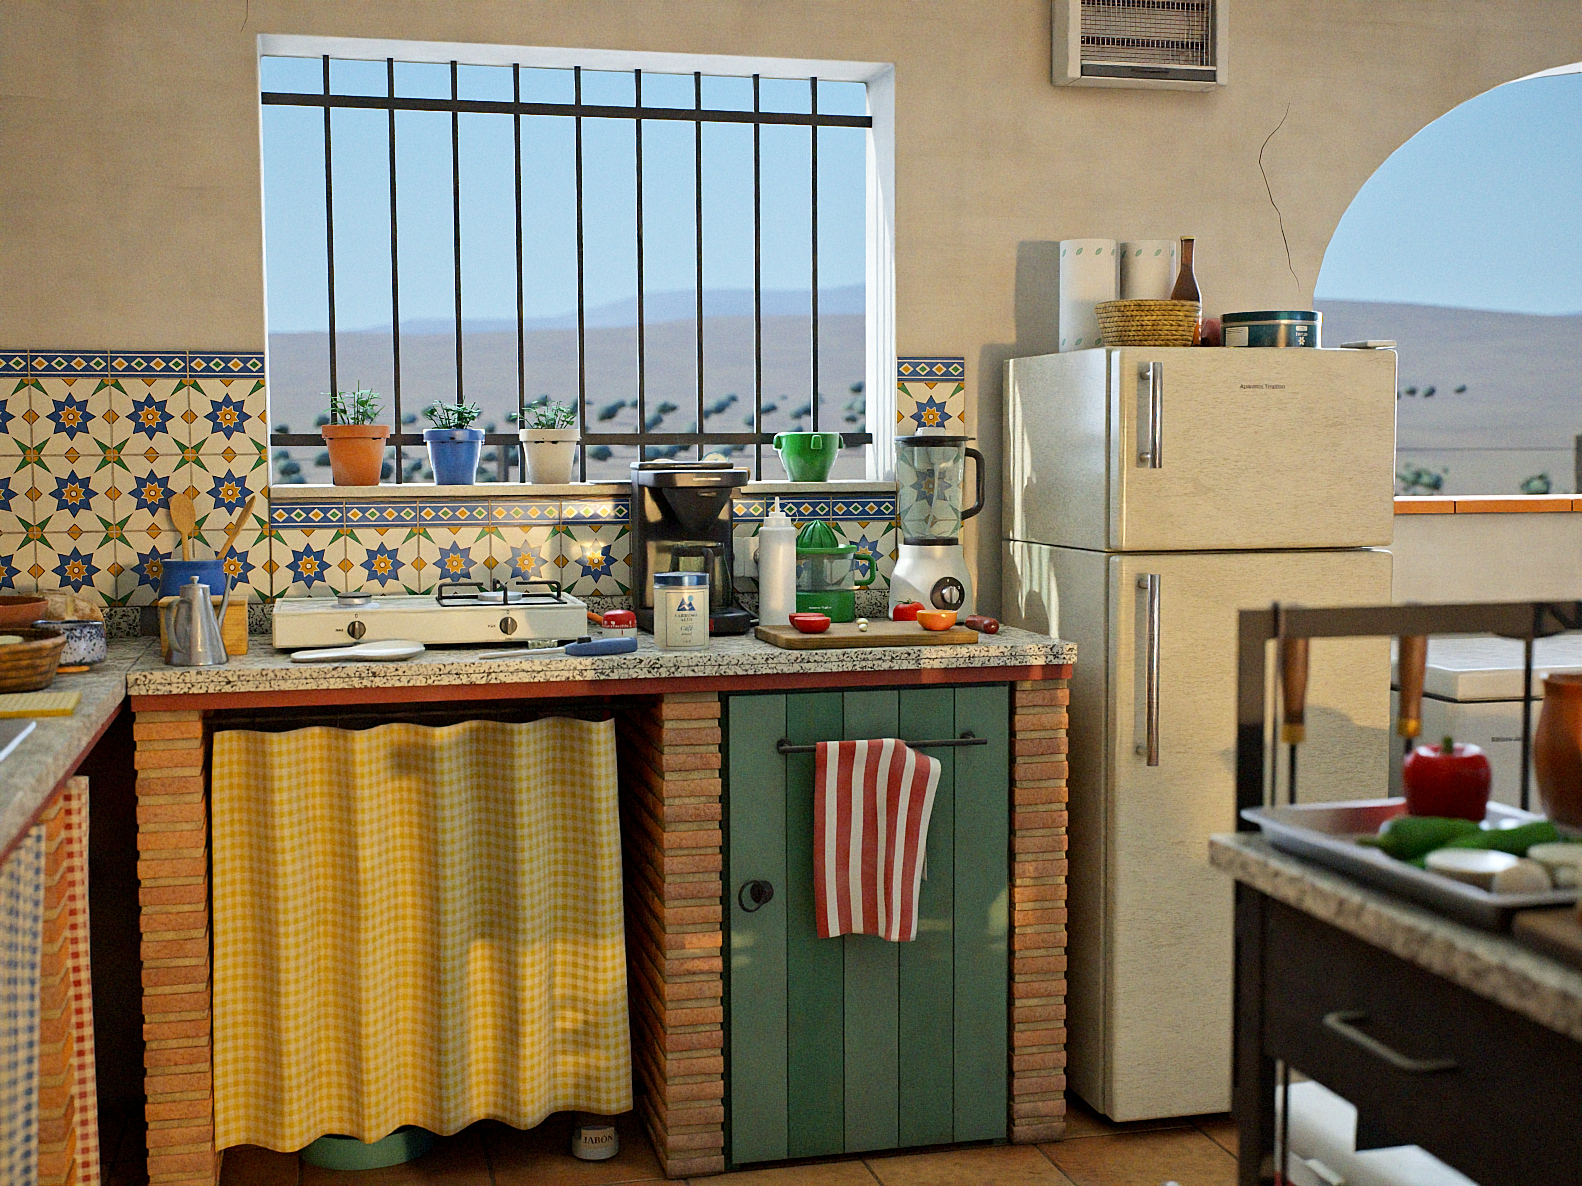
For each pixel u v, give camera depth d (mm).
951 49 3872
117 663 3117
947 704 3341
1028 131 3925
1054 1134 3455
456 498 3700
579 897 3278
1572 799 1757
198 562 3411
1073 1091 3731
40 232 3480
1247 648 1799
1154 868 3419
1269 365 3399
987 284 3929
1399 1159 2097
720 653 3230
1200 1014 3463
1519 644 3987
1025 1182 3271
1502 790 3584
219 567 3449
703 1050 3285
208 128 3537
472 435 3715
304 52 3717
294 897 3117
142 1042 3633
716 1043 3286
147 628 3578
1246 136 4044
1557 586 4312
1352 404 3444
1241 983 1797
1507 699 3595
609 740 3236
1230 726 3434
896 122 3857
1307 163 4083
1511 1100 1393
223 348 3573
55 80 3466
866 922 3270
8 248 3469
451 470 3718
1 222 3463
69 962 2617
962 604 3718
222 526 3588
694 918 3259
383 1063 3190
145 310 3534
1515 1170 1390
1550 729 1769
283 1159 3392
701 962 3268
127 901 3607
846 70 3915
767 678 3250
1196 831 3433
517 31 3660
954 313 3916
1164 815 3415
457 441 3705
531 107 3838
